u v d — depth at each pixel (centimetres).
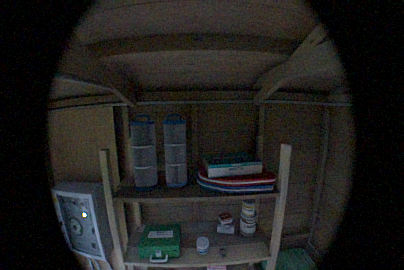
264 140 102.9
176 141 72.8
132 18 42.8
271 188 68.3
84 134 91.2
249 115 99.9
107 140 92.5
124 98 74.4
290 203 111.5
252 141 102.7
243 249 79.9
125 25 45.0
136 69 70.4
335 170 93.2
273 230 73.3
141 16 42.5
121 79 68.9
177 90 95.1
